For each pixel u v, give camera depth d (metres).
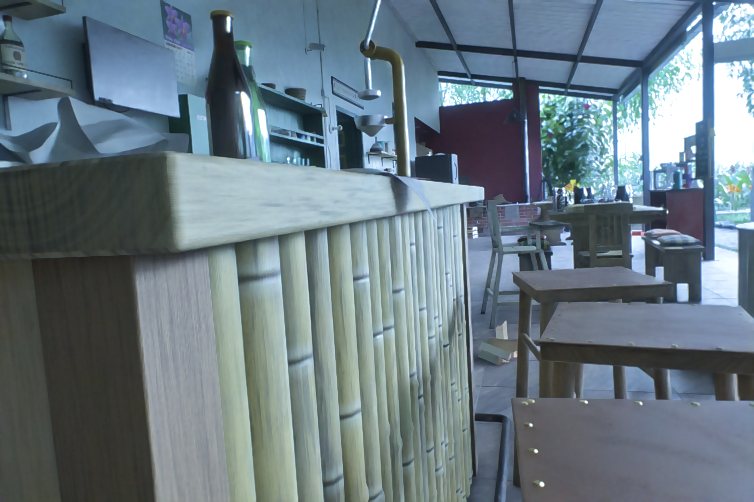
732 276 5.335
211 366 0.349
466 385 1.700
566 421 0.577
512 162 12.930
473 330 3.833
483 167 13.129
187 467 0.321
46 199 0.243
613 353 0.847
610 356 0.849
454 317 1.548
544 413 0.601
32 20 2.320
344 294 0.632
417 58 10.784
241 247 0.427
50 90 2.153
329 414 0.583
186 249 0.236
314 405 0.527
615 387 1.692
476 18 8.622
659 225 7.784
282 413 0.456
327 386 0.580
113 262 0.286
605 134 14.000
